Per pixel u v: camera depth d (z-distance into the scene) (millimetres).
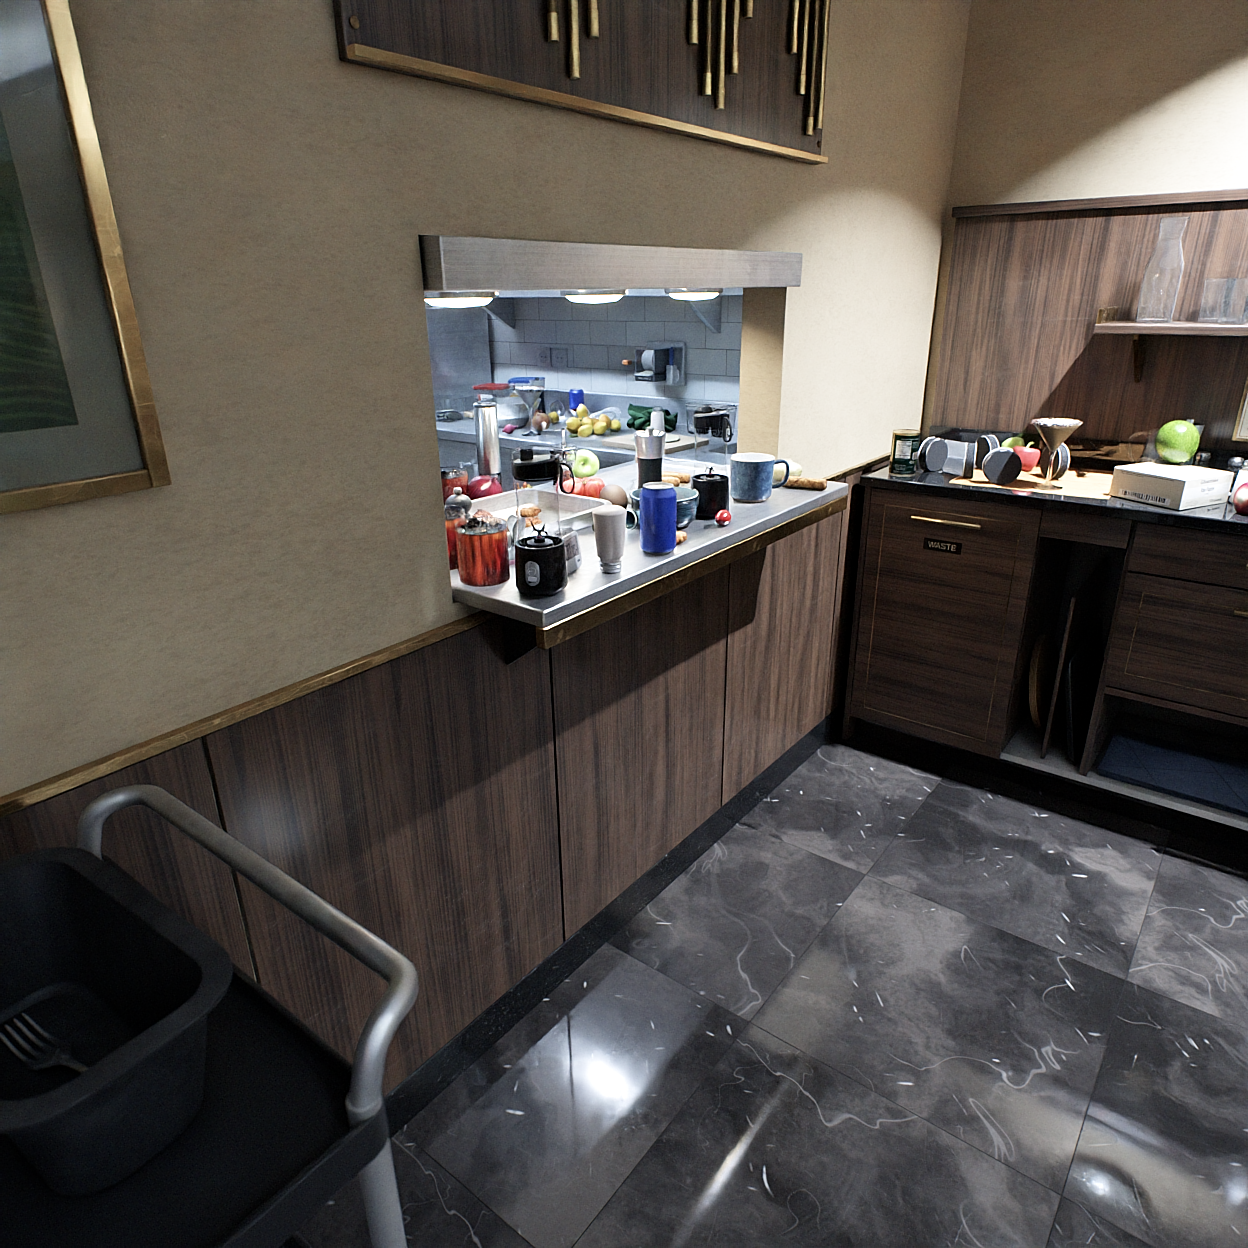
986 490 2317
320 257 1078
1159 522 2085
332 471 1158
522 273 1298
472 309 3929
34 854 728
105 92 858
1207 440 2428
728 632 2132
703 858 2275
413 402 1239
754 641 2258
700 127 1569
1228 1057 1671
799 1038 1726
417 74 1111
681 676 1995
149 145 899
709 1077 1644
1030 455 2504
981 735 2557
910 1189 1435
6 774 923
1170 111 2292
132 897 674
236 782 1131
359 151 1088
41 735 942
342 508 1184
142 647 1008
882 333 2514
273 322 1048
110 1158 562
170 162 919
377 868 1365
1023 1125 1541
